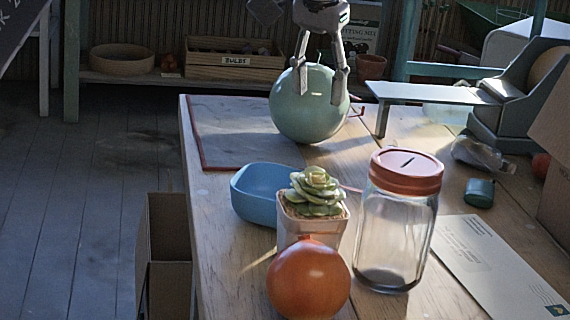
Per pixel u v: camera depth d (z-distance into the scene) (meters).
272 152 1.063
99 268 2.249
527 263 0.846
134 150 3.105
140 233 1.702
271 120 1.183
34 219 2.472
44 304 2.037
